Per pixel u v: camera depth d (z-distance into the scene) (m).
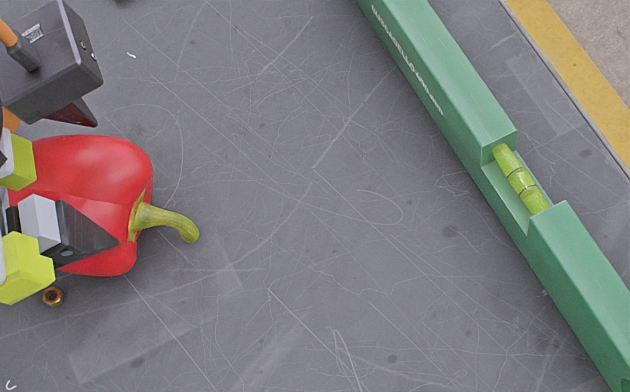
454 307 0.670
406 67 0.727
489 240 0.687
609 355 0.616
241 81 0.751
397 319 0.670
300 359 0.664
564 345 0.654
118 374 0.670
